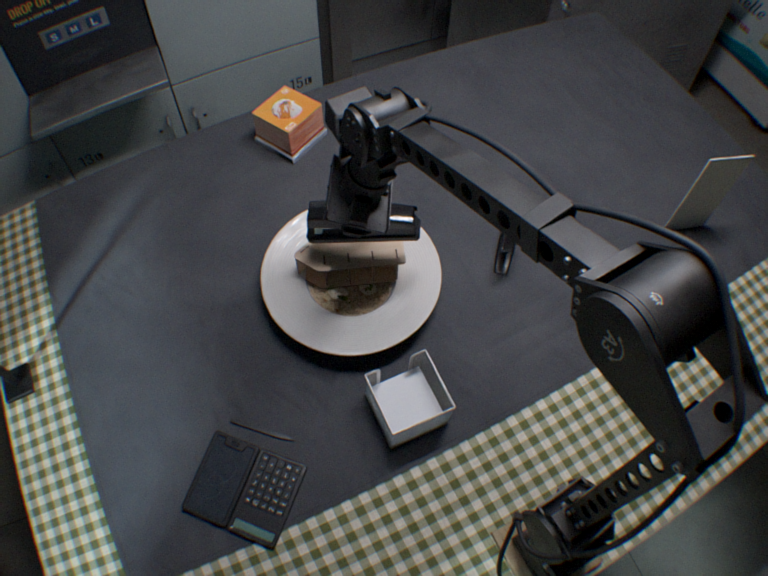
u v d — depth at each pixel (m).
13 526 1.433
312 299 0.940
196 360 0.920
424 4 2.315
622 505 0.480
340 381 0.906
